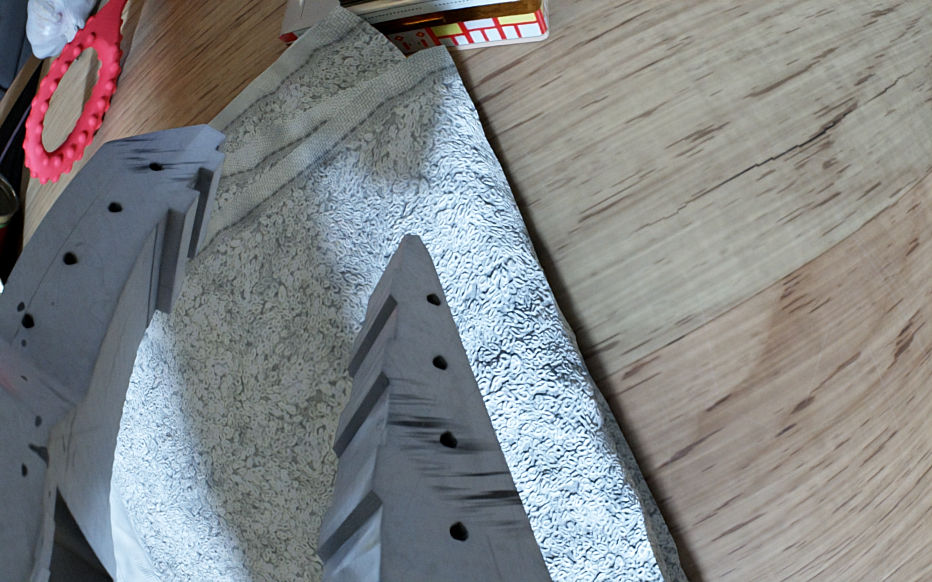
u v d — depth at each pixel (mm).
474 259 117
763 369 116
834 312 112
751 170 122
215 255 139
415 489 51
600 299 128
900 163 111
